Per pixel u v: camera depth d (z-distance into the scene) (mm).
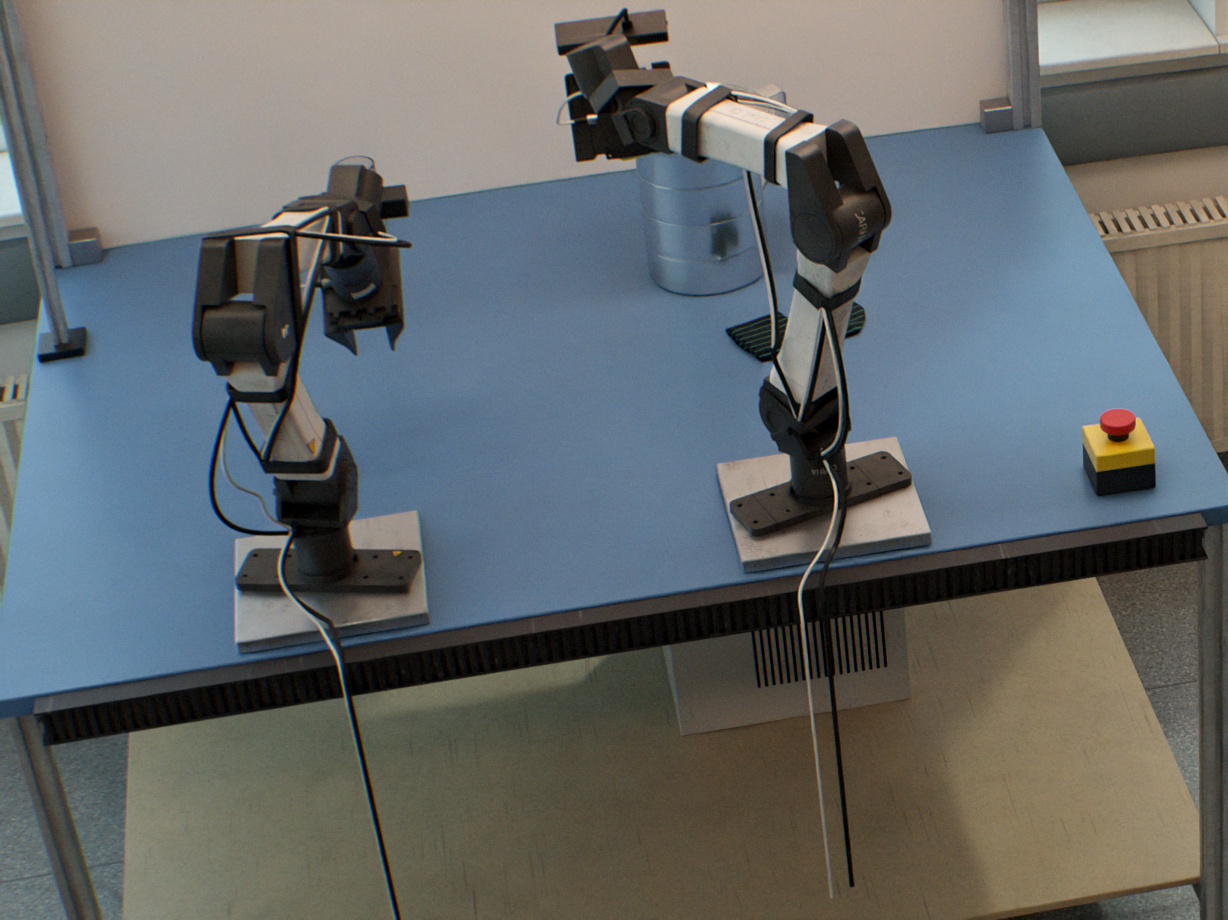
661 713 3920
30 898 3966
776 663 3849
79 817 4113
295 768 3830
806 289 3060
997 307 3647
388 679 3083
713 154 3051
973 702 3930
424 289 3720
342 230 3055
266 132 3814
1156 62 4311
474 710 3931
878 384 3498
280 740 3881
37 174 3725
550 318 3648
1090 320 3616
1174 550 3249
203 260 2858
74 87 3703
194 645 3079
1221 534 3304
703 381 3511
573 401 3479
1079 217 3843
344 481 3085
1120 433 3263
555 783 3798
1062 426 3412
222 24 3712
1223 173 4447
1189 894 3953
